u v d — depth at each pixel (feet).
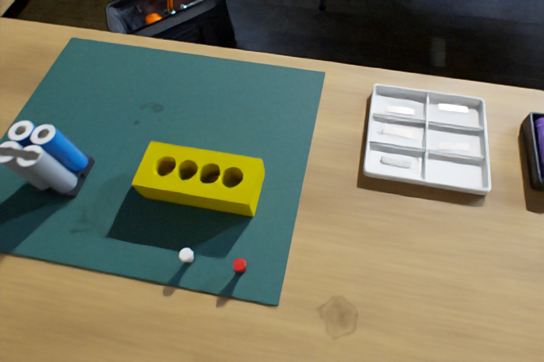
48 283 1.179
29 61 1.648
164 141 1.434
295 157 1.399
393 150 1.411
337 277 1.189
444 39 5.527
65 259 1.210
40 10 5.840
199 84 1.575
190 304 1.148
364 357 1.077
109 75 1.600
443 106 1.510
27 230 1.258
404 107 1.512
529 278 1.187
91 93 1.551
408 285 1.176
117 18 4.834
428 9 5.854
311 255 1.223
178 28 4.824
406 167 1.375
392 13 5.808
